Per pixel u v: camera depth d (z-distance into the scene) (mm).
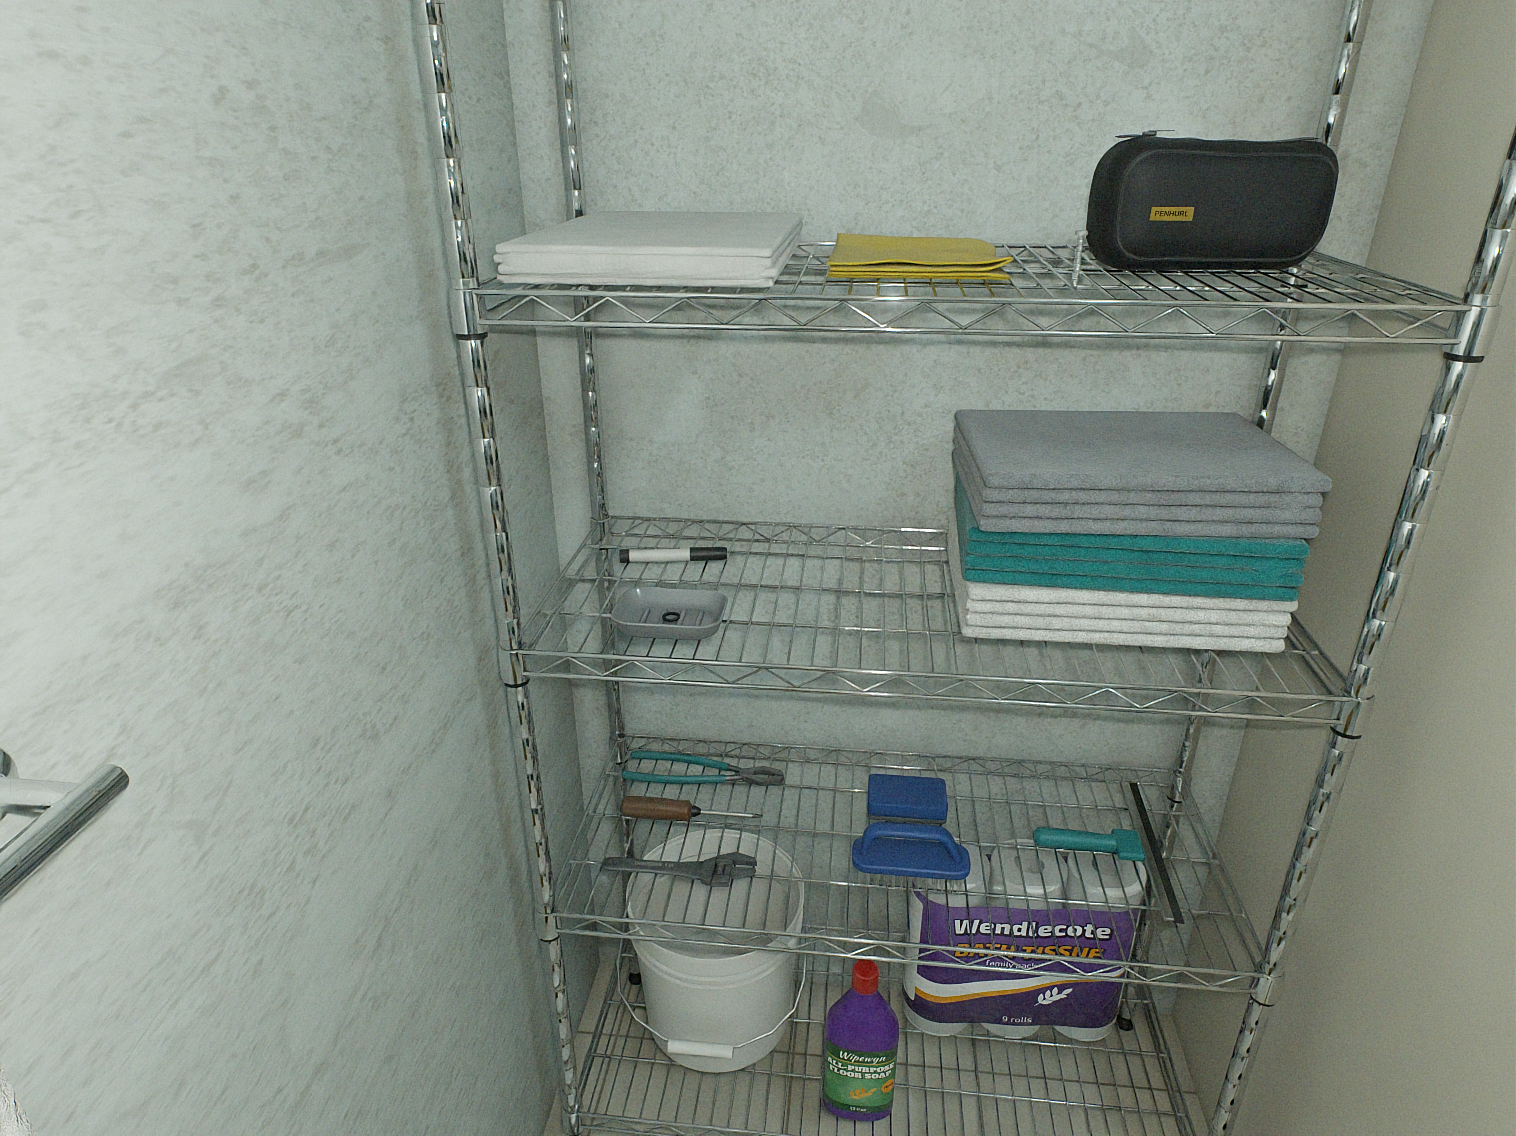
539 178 1204
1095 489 959
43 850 446
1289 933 1068
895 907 1650
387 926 945
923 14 1081
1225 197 895
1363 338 798
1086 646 1395
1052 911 1341
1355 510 1133
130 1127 612
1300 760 1242
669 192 1194
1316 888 1185
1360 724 944
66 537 541
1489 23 925
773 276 856
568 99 1126
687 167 1179
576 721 1558
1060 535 984
